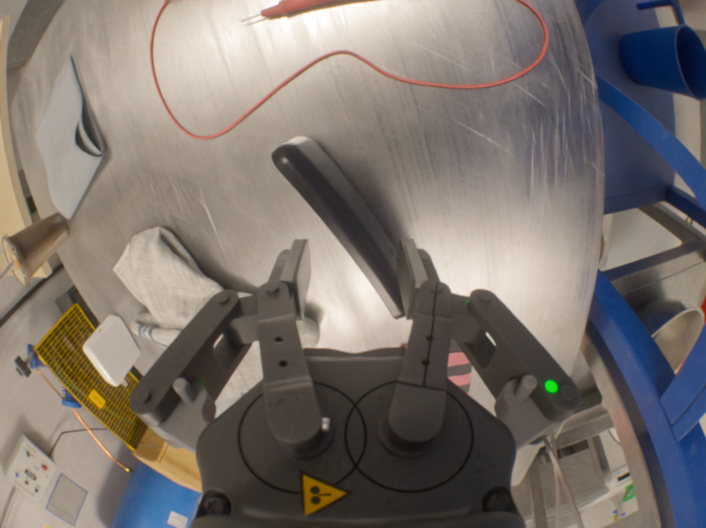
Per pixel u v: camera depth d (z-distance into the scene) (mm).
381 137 175
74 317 891
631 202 380
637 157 333
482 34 129
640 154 328
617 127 319
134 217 226
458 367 277
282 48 147
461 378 286
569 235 191
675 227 337
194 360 77
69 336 873
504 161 172
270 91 163
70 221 240
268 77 158
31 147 183
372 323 258
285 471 52
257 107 170
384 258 172
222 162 192
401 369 71
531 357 77
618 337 196
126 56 142
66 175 180
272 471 52
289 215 211
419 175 185
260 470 51
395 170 185
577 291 217
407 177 187
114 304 306
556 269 208
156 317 265
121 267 251
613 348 205
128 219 228
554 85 136
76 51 127
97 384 958
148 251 211
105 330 284
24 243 169
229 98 166
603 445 1018
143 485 961
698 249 252
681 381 97
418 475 52
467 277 222
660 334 348
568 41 116
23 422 557
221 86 162
